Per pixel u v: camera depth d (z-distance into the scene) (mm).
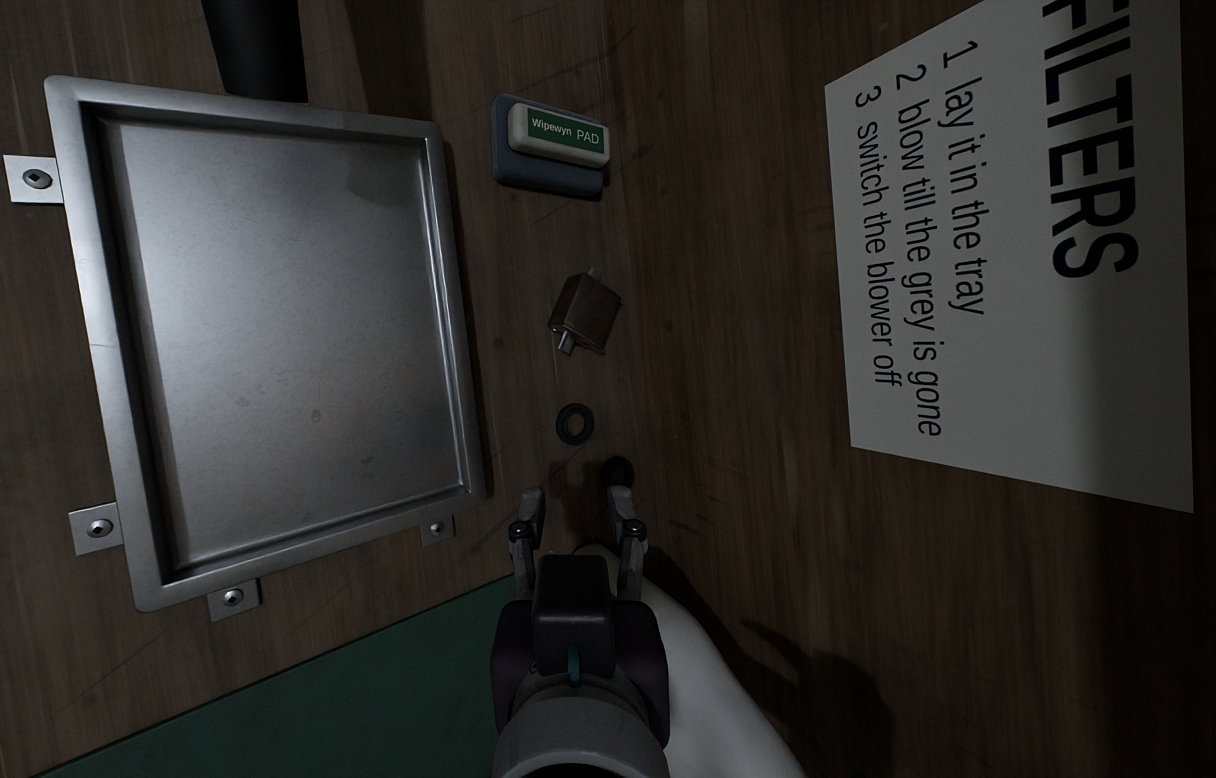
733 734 212
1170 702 149
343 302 267
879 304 213
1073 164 153
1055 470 166
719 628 343
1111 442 153
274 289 250
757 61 254
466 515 310
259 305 246
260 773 245
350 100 274
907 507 213
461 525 308
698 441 337
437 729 295
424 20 297
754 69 256
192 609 234
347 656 268
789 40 236
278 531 250
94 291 201
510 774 91
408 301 286
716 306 304
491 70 321
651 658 115
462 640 304
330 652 264
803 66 231
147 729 223
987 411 182
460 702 303
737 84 267
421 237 291
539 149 300
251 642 247
